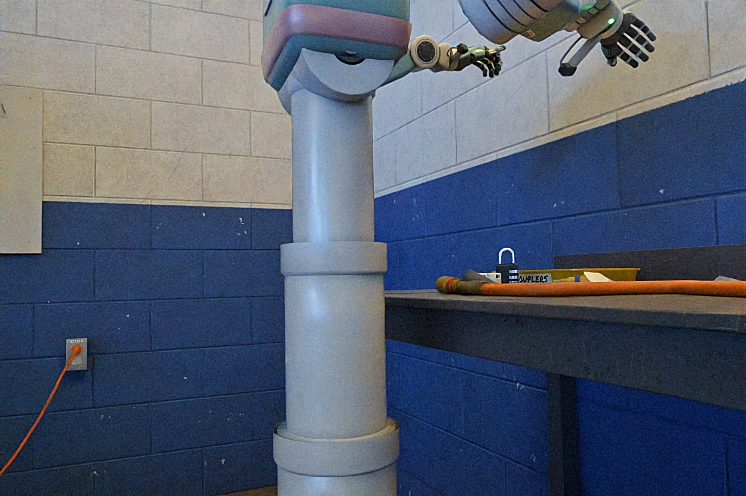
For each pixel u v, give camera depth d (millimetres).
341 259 588
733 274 963
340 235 603
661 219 1098
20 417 2129
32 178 2167
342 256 588
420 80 1955
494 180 1577
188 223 2410
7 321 2127
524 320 573
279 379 2536
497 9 511
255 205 2531
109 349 2263
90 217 2258
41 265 2181
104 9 2317
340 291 590
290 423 608
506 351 599
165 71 2402
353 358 590
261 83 2569
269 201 2557
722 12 990
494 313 618
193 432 2377
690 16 1045
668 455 1083
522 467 1466
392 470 611
